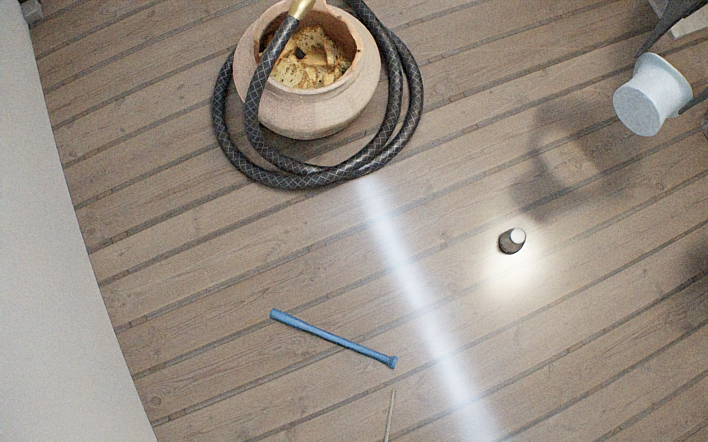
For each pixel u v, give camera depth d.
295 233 0.880
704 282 0.881
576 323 0.863
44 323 0.600
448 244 0.883
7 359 0.481
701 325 0.867
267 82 0.792
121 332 0.842
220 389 0.831
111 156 0.897
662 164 0.920
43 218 0.724
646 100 0.640
